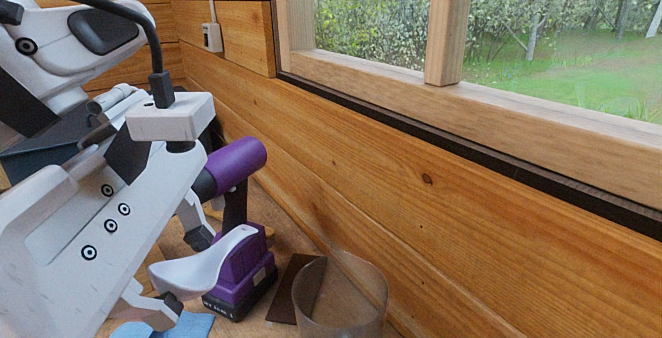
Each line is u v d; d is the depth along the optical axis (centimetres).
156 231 22.9
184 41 139.5
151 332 52.4
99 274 18.3
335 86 57.8
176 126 18.4
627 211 26.3
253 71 81.7
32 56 17.2
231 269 53.6
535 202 30.2
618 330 27.1
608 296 27.1
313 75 63.0
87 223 19.0
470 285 39.3
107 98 25.5
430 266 44.5
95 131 24.2
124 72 140.8
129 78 142.5
